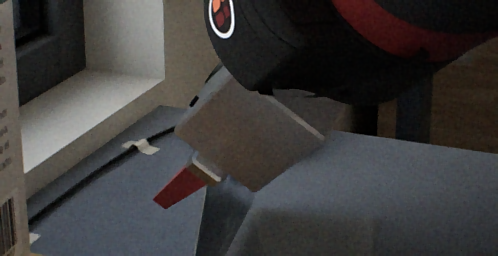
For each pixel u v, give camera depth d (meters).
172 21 1.211
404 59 0.457
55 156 1.032
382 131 1.792
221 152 0.568
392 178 1.029
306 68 0.469
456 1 0.401
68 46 1.204
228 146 0.561
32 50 1.143
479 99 1.716
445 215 0.959
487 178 1.028
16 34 1.161
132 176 1.034
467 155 1.076
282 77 0.476
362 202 0.983
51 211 0.967
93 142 1.093
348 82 0.480
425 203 0.981
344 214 0.962
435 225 0.942
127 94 1.170
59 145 1.047
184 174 0.612
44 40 1.169
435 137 1.762
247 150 0.555
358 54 0.458
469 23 0.411
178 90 1.248
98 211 0.968
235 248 0.907
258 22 0.449
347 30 0.452
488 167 1.050
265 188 1.010
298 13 0.445
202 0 1.272
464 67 1.708
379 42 0.449
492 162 1.061
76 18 1.211
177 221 0.951
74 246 0.909
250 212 0.954
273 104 0.516
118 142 1.107
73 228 0.938
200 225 0.745
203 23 1.282
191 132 0.568
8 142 0.629
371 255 0.895
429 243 0.913
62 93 1.174
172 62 1.225
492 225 0.941
